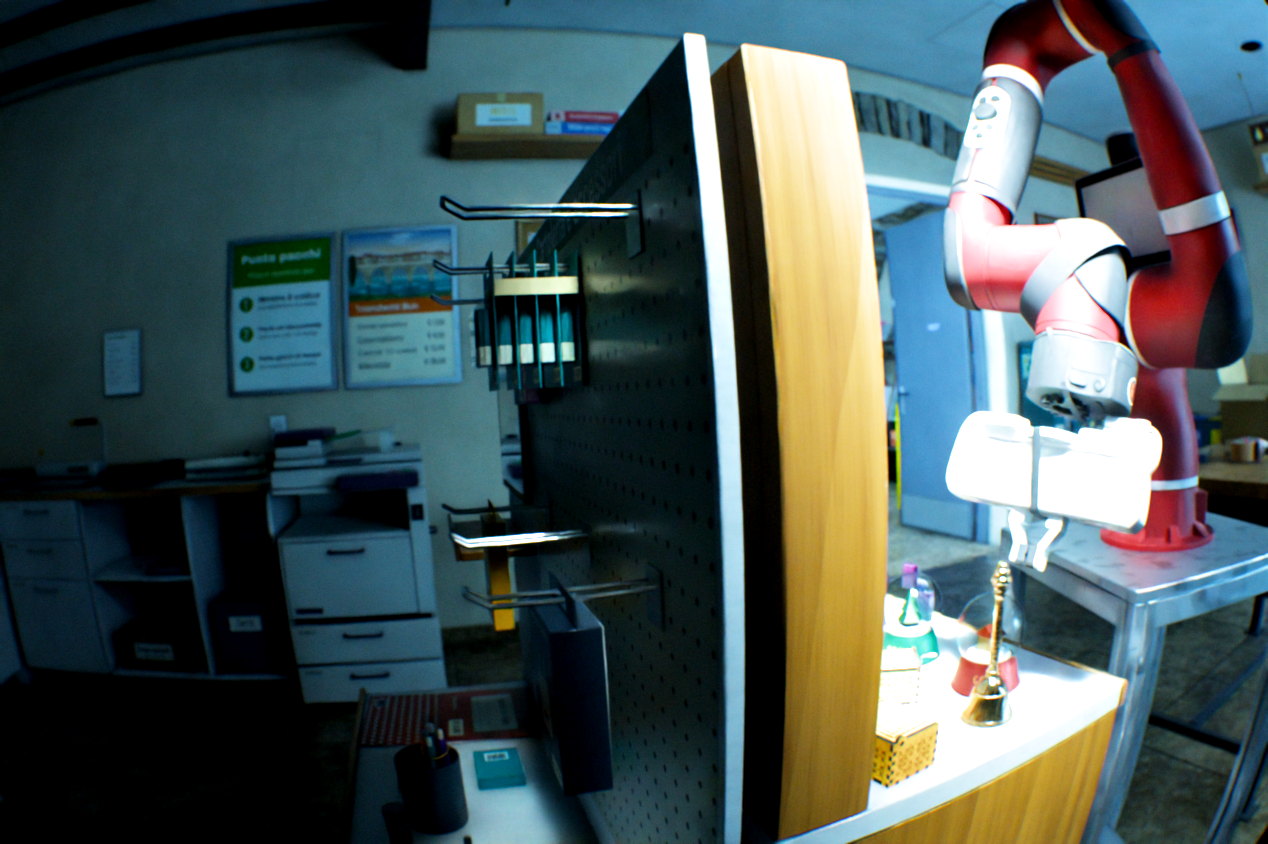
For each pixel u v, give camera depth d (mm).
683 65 365
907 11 3028
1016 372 4157
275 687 2541
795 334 377
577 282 627
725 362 365
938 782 418
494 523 821
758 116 371
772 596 391
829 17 3202
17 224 2609
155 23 2440
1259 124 2537
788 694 381
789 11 3171
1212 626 2073
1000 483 537
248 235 2996
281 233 3039
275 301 3035
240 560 2972
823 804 391
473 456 3292
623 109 3453
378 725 1069
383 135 3151
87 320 2769
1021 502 515
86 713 2050
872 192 4085
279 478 2394
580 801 834
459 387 3272
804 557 381
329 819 1659
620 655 582
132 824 1396
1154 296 658
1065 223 521
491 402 3311
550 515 859
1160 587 598
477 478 3298
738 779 372
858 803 398
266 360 3030
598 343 588
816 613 384
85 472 2500
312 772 1934
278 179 3025
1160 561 681
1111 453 454
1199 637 2026
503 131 3051
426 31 2787
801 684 383
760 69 372
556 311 629
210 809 1595
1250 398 1477
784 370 376
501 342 626
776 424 379
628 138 471
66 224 2708
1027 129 639
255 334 3013
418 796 748
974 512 4485
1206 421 3894
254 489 2455
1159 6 2248
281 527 2657
